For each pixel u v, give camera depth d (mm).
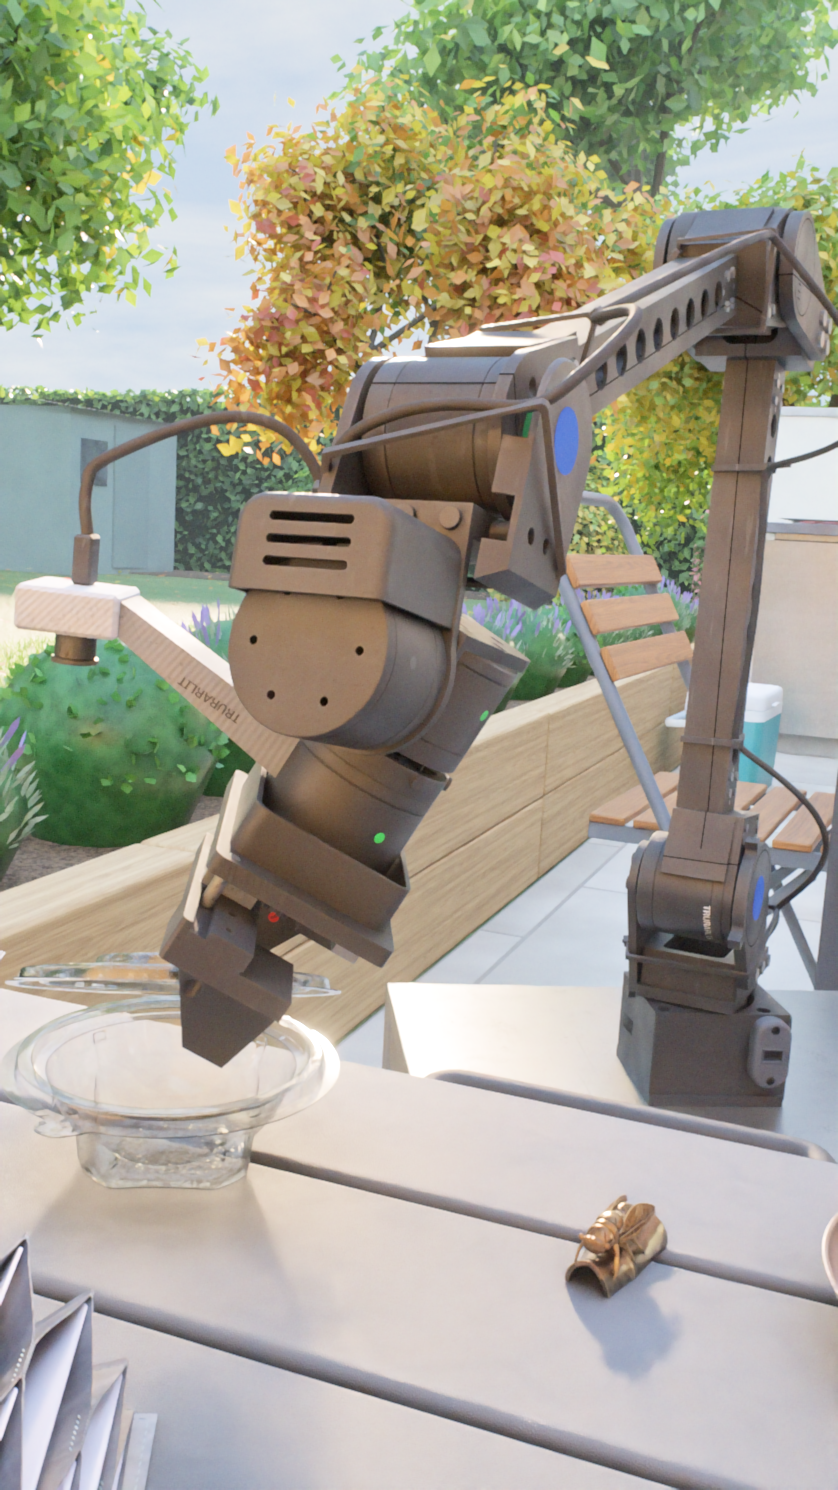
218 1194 496
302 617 410
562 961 2547
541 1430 377
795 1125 889
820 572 5108
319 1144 540
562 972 2483
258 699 414
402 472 470
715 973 890
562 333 506
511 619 3605
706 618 877
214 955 425
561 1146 550
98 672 1754
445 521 438
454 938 2582
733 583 869
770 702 4308
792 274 752
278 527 407
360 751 446
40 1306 420
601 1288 448
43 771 1733
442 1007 1072
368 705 400
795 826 1689
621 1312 434
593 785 3575
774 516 5752
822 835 862
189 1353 401
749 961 882
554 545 469
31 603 461
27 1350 318
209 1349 404
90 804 1752
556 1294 443
